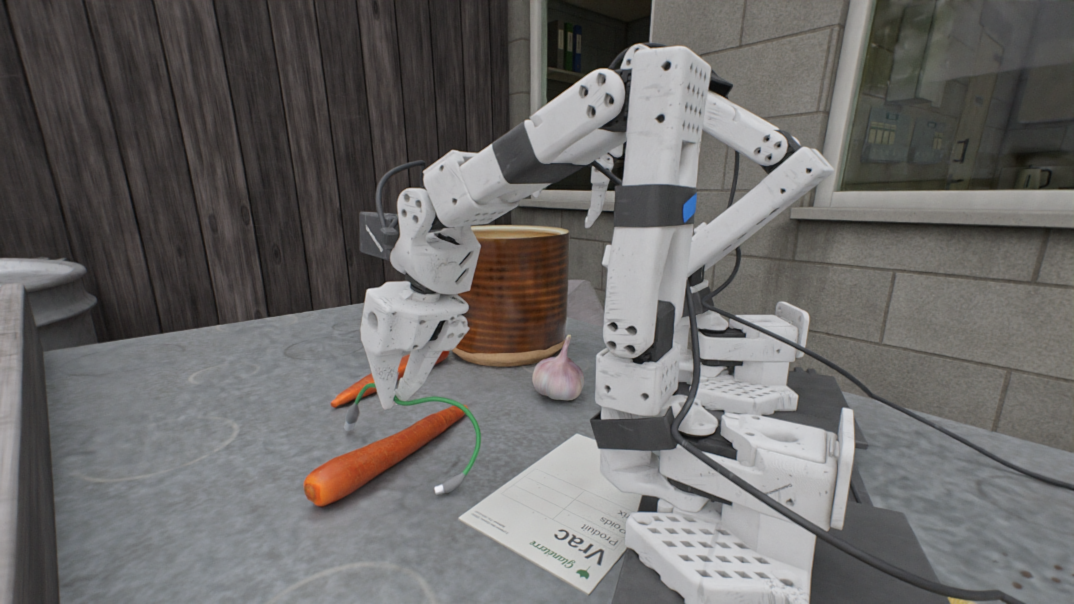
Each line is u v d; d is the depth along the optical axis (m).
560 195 2.339
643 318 0.245
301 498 0.375
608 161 0.494
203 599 0.290
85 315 1.241
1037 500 0.385
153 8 1.548
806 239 1.559
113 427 0.486
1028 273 1.238
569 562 0.309
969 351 1.338
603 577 0.300
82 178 1.504
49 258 1.493
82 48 1.460
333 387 0.570
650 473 0.296
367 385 0.423
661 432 0.261
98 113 1.502
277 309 1.902
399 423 0.485
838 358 1.555
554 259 0.610
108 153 1.529
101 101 1.501
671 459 0.274
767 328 0.451
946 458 0.437
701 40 1.694
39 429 0.390
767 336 0.450
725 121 0.406
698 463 0.265
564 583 0.296
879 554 0.282
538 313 0.612
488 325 0.605
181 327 1.721
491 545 0.325
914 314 1.403
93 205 1.529
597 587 0.293
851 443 0.226
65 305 1.168
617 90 0.238
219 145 1.695
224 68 1.669
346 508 0.362
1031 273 1.235
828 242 1.518
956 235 1.315
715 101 0.408
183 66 1.603
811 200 1.555
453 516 0.352
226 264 1.768
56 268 1.348
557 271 0.619
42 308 1.113
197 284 1.726
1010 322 1.275
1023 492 0.394
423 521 0.347
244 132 1.733
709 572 0.243
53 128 1.451
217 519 0.355
